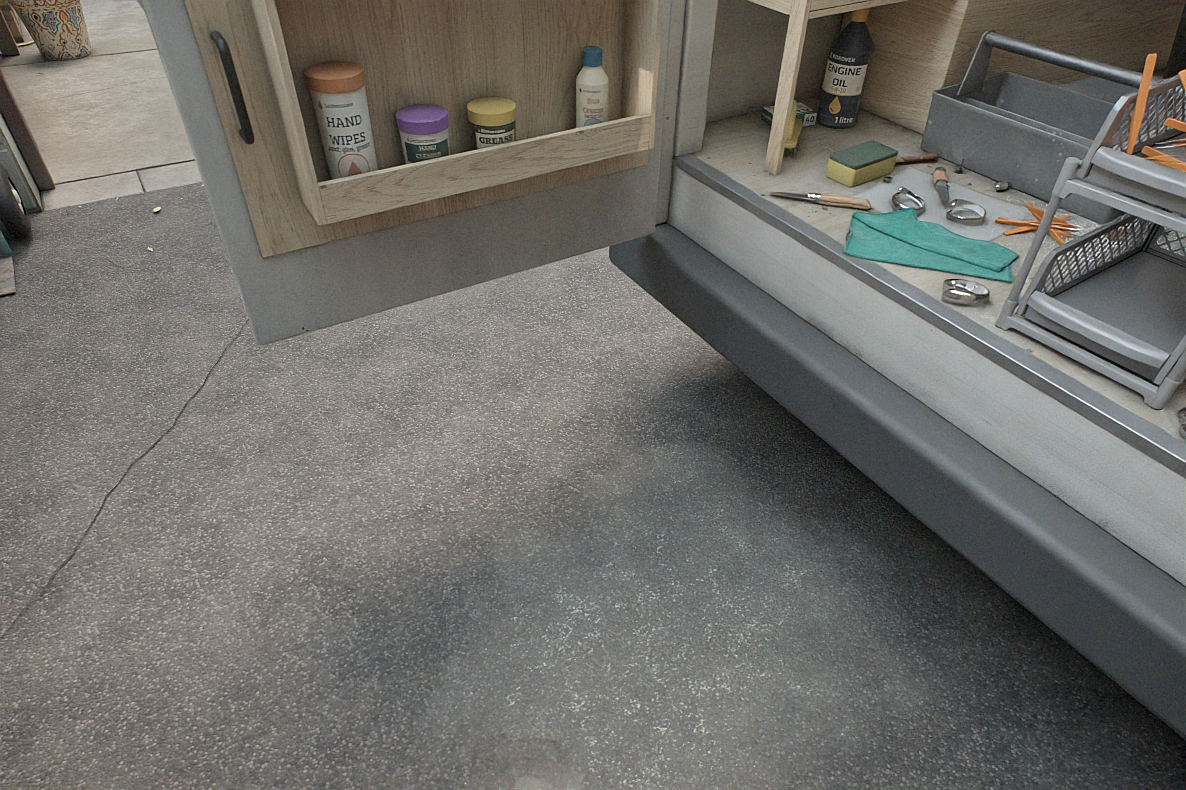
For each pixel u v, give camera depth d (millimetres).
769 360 1461
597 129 1343
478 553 1590
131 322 2196
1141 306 1163
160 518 1654
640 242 1726
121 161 3004
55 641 1432
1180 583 1018
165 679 1375
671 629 1458
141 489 1715
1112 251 1276
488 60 1275
